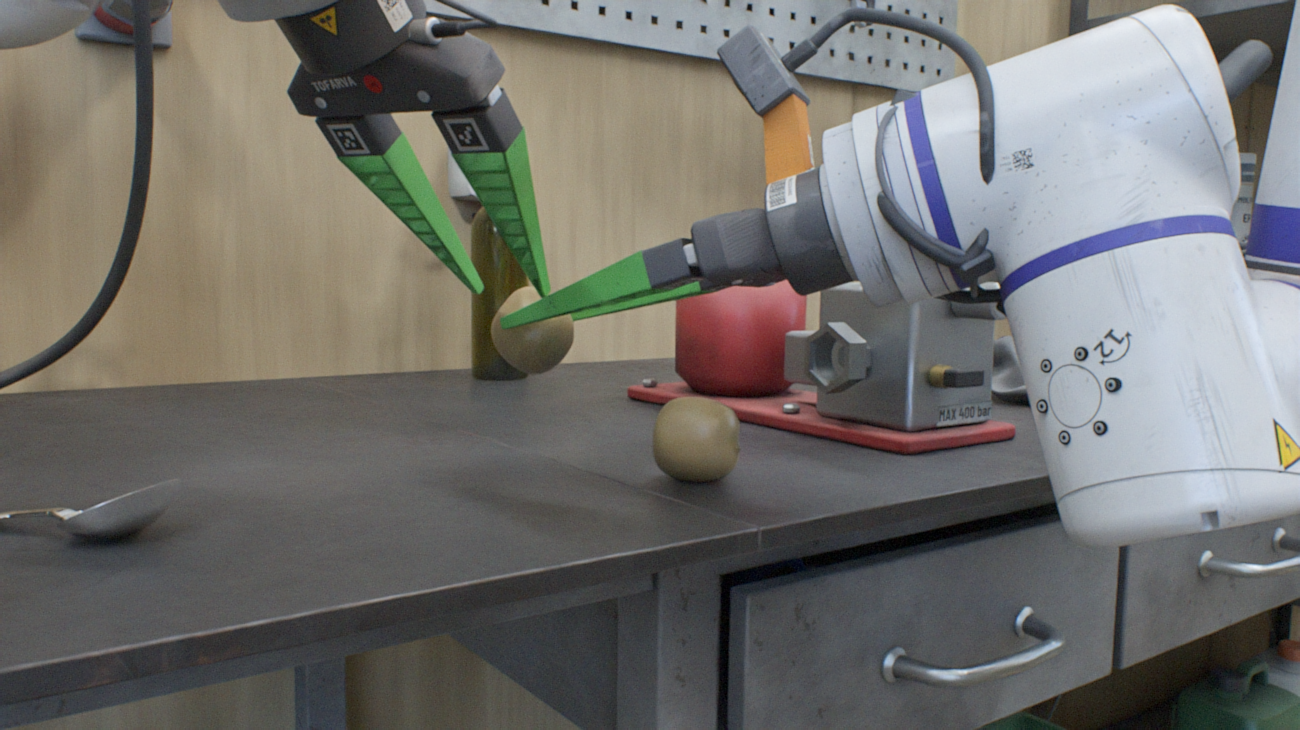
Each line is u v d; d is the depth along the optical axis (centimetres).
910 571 60.5
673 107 129.1
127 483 55.4
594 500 53.1
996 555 65.3
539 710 125.8
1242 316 41.9
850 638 57.9
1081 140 43.9
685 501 53.1
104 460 61.4
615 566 43.4
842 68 143.1
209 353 99.6
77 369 93.1
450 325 114.1
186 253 97.5
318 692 101.7
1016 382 92.4
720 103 133.4
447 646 117.6
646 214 128.2
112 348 94.6
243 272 100.7
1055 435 44.6
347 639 42.5
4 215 88.7
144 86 81.5
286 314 103.5
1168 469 40.5
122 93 93.1
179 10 95.2
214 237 98.9
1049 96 44.7
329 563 41.5
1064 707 195.6
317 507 50.7
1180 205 42.7
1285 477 40.0
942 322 68.8
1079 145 43.9
